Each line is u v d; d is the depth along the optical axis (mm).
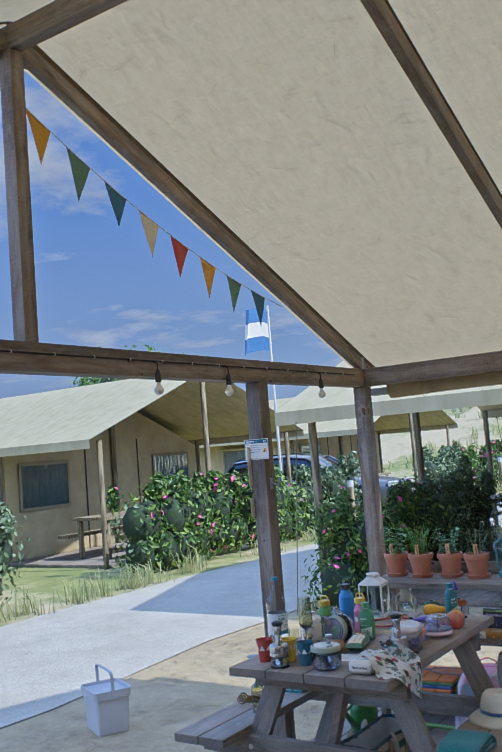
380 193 4073
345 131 3720
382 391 5842
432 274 4665
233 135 3858
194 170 4148
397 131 3680
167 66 3527
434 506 9798
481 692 3872
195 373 4126
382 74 3400
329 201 4193
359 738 3785
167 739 4965
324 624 3814
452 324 5145
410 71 3229
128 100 3759
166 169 4179
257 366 4586
